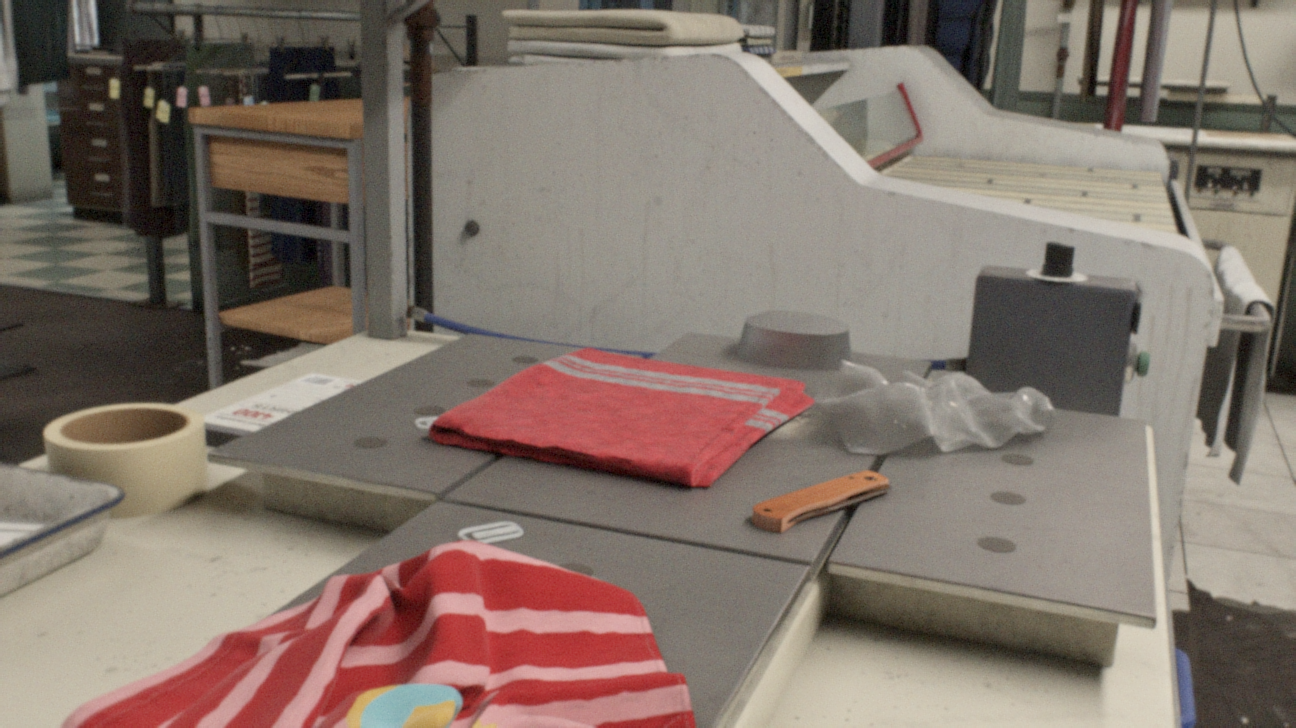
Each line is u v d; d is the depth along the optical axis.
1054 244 1.061
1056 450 0.870
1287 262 4.574
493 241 1.371
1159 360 1.169
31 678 0.623
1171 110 4.658
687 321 1.317
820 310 1.266
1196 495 3.517
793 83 2.439
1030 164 2.284
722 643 0.581
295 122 2.828
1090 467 0.838
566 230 1.338
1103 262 1.165
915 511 0.750
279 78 4.235
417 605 0.531
